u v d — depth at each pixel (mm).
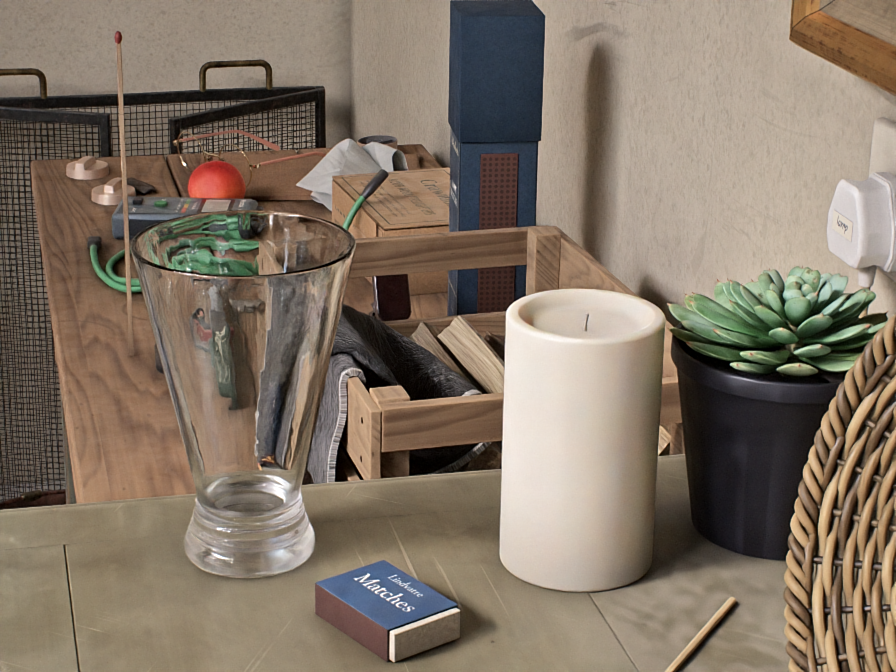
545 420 829
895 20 1035
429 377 1299
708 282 1438
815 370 836
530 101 1558
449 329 1425
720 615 829
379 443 1163
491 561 879
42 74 2610
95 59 2699
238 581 858
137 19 2694
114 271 1810
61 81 2698
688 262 1477
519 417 839
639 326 846
